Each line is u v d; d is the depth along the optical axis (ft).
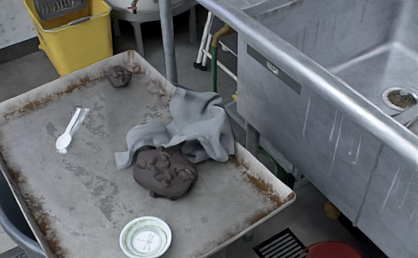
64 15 8.512
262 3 3.618
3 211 3.073
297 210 5.956
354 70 4.592
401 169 2.675
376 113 2.604
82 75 4.034
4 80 8.334
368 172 2.954
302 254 5.466
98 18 7.336
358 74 4.542
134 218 2.982
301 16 3.927
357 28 4.451
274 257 5.457
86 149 3.461
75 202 3.096
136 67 4.191
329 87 2.821
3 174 3.158
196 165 3.297
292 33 3.993
